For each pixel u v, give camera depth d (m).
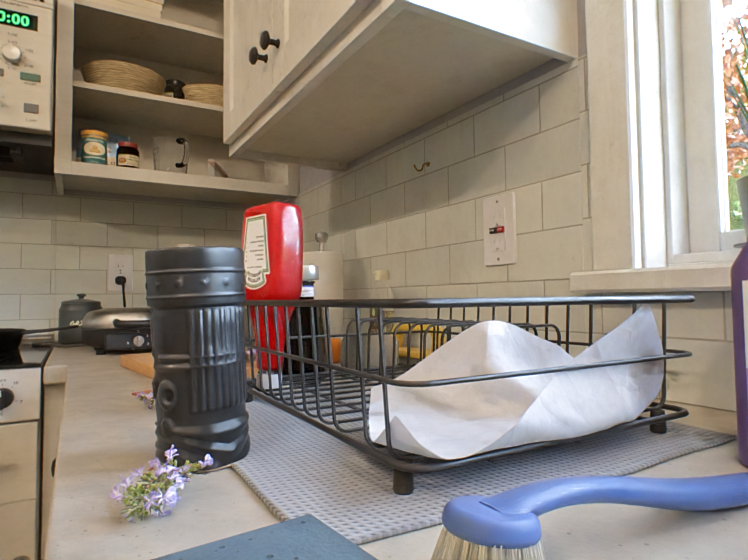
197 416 0.377
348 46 0.700
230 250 0.395
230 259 0.394
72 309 1.495
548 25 0.714
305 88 0.838
